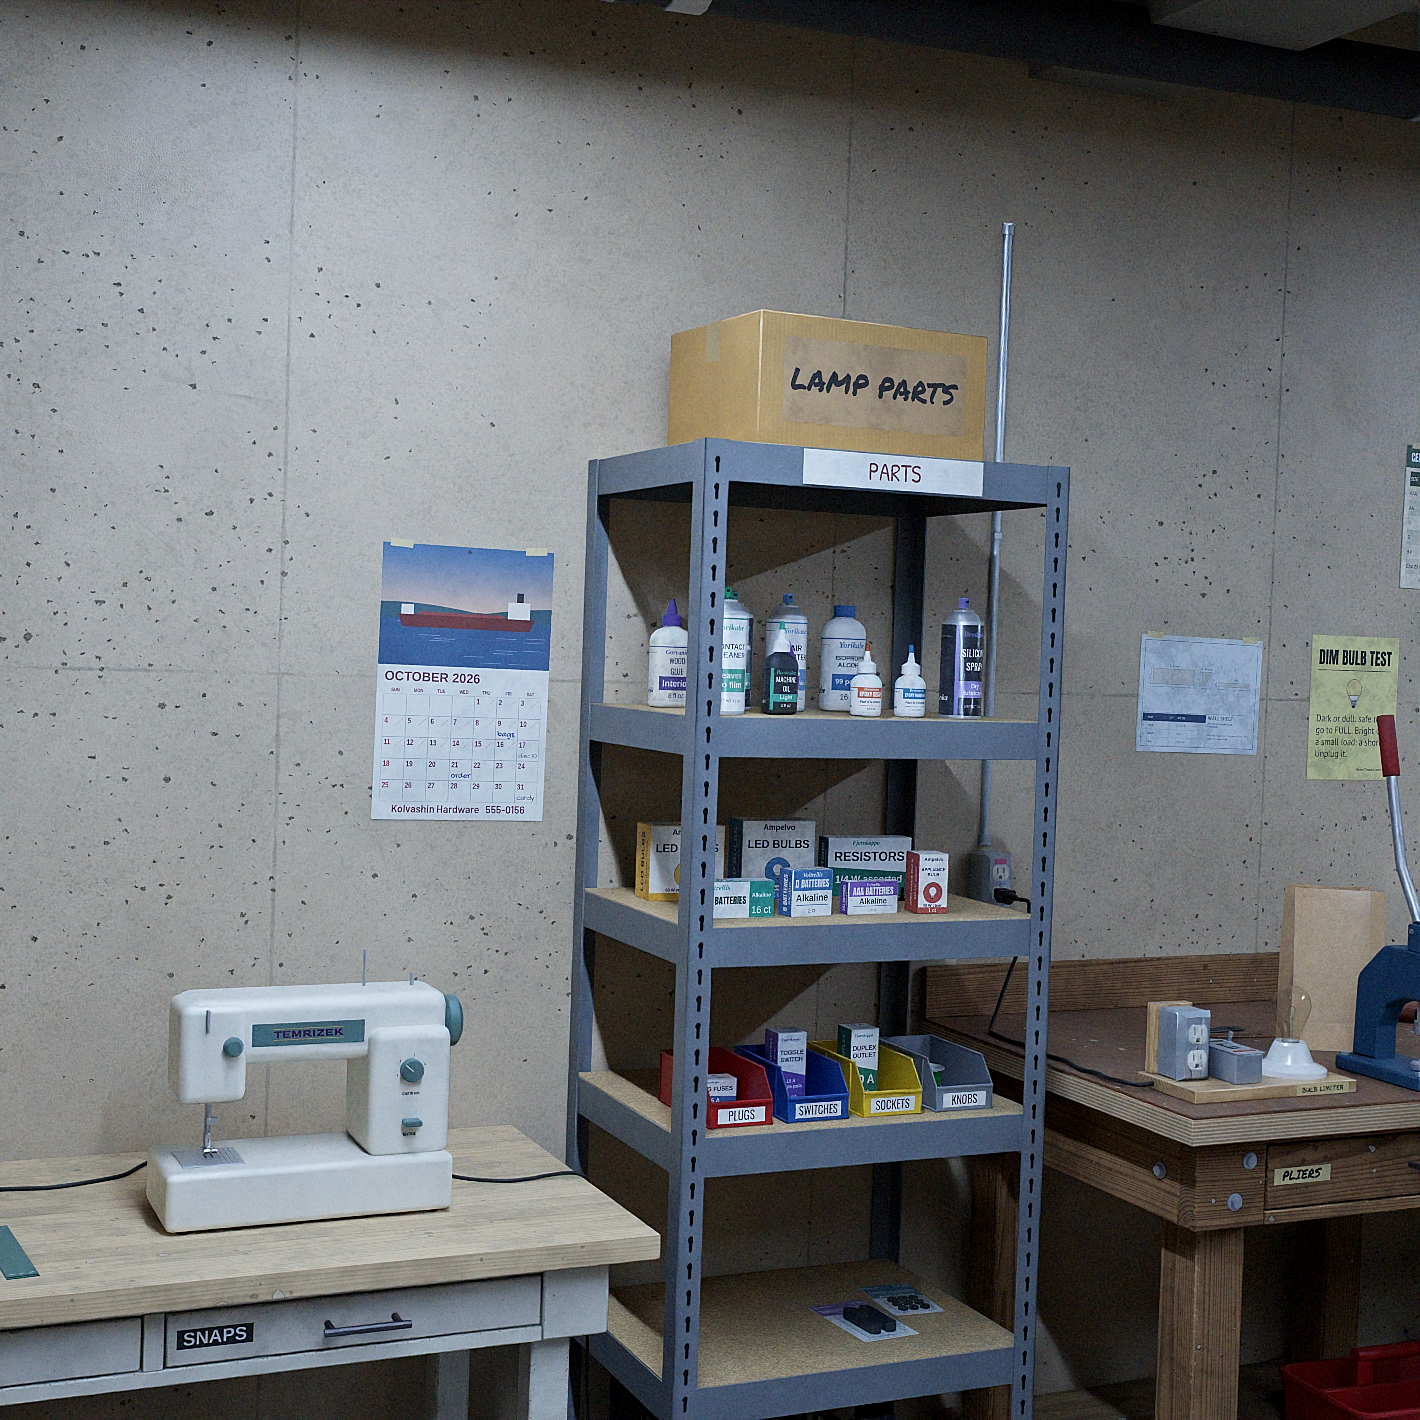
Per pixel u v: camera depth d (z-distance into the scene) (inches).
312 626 119.20
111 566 114.28
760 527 131.15
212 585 116.67
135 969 115.78
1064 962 141.45
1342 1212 117.55
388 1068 104.81
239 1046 101.78
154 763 115.73
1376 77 133.15
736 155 129.33
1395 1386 135.98
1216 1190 113.65
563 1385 105.16
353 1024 104.79
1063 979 141.43
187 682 116.31
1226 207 145.58
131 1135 116.08
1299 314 148.75
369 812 121.10
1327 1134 114.32
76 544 113.45
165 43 114.33
